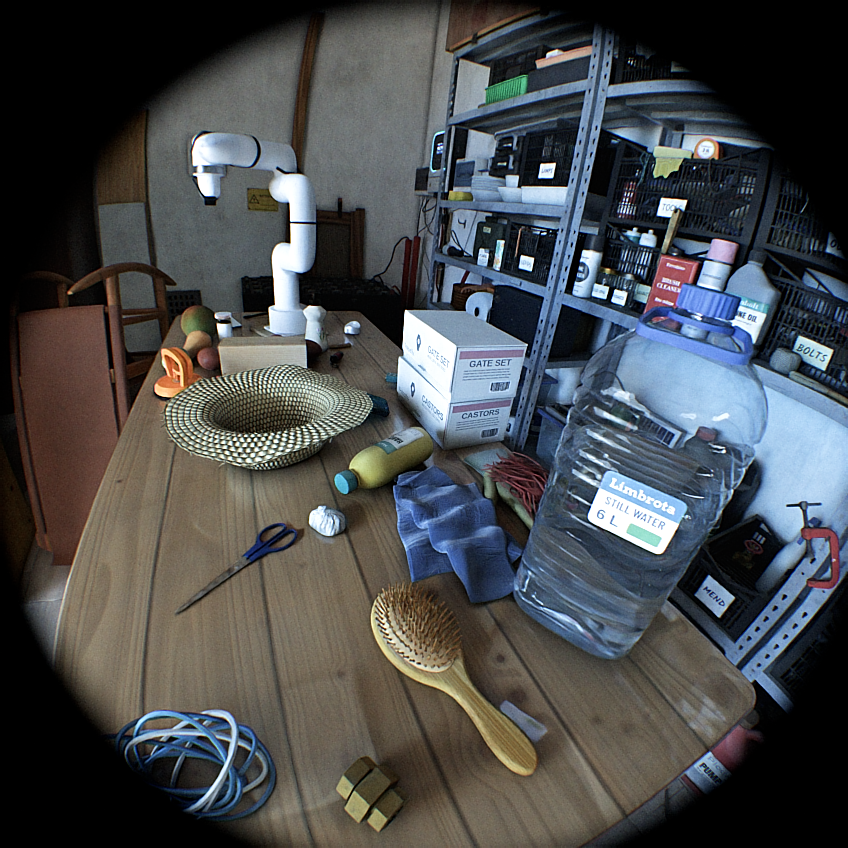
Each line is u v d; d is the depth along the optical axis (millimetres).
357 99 2463
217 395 672
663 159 941
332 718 340
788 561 927
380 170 2776
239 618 415
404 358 900
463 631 437
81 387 1193
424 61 2479
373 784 266
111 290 1161
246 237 2641
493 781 306
